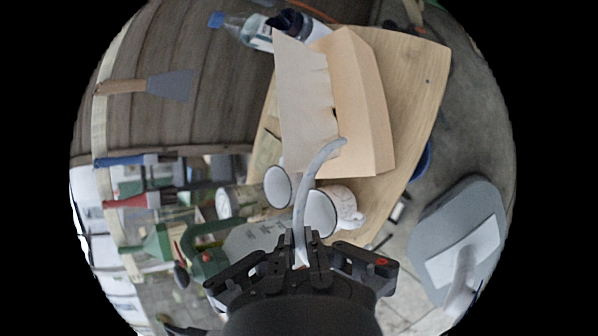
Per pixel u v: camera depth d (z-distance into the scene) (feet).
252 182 2.026
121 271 1.419
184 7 1.264
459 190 1.806
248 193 1.659
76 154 1.062
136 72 1.363
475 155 2.070
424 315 2.574
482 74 1.611
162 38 1.344
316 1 2.153
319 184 1.398
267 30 1.057
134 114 1.576
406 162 0.948
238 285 0.383
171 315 5.741
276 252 0.477
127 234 8.266
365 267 0.377
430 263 1.884
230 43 1.887
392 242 3.251
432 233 1.919
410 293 2.905
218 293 0.346
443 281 1.706
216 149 2.488
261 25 1.012
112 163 0.945
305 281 0.351
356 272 0.404
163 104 1.778
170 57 1.537
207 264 0.934
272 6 1.876
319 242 0.499
